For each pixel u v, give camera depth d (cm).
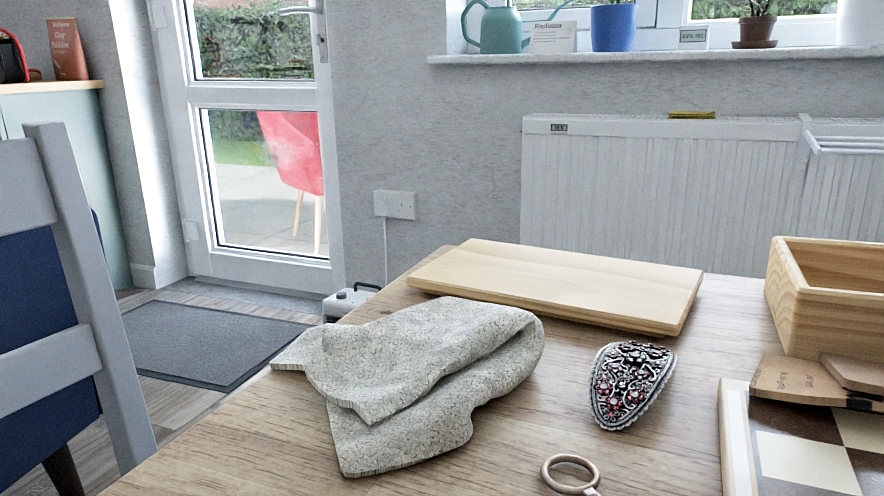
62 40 228.7
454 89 183.4
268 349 201.8
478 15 190.3
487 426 31.1
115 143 243.7
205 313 230.8
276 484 27.2
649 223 159.0
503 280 46.4
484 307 37.8
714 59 150.7
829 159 139.8
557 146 163.1
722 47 167.6
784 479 25.4
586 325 42.2
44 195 57.7
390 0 183.2
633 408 30.6
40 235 114.0
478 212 191.8
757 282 49.3
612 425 30.4
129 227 254.4
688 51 152.5
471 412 32.3
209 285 260.2
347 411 31.8
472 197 191.1
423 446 28.3
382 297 47.6
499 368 33.2
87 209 60.5
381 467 27.5
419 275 47.8
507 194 186.3
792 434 28.3
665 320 39.2
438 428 28.9
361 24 189.0
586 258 50.9
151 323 223.2
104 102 239.6
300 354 37.2
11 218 55.3
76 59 228.8
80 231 59.9
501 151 183.2
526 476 27.4
